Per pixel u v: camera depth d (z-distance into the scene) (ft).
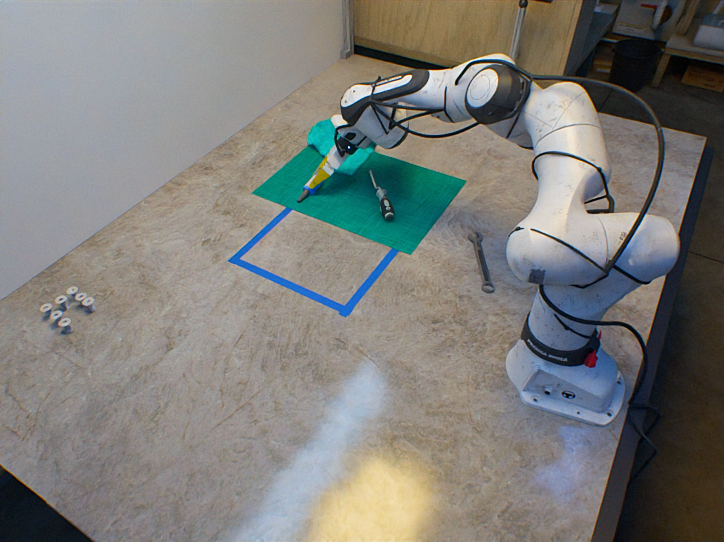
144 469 3.113
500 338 3.713
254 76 5.591
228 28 5.040
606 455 3.113
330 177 5.067
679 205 4.672
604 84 2.687
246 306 3.968
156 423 3.316
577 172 2.700
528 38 5.804
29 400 3.453
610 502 2.938
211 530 2.869
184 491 3.018
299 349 3.684
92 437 3.262
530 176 5.017
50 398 3.459
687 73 11.795
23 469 3.133
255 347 3.704
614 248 2.560
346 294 4.030
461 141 5.460
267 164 5.249
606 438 3.185
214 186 5.016
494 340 3.702
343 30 6.694
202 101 5.087
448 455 3.130
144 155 4.725
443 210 4.689
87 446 3.222
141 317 3.916
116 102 4.294
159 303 4.008
